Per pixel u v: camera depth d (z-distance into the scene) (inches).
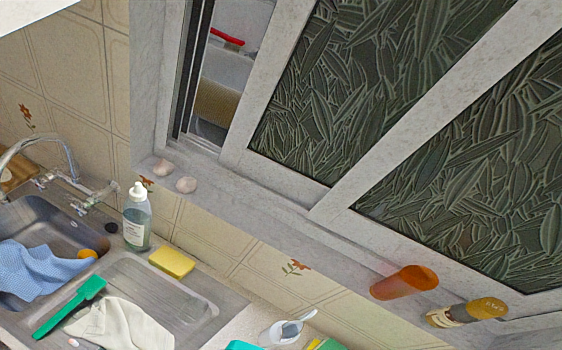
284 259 24.96
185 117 25.55
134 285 33.03
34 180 32.18
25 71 25.66
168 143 27.04
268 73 18.25
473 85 12.91
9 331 30.91
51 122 29.57
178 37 18.46
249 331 30.82
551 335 18.44
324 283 24.35
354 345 28.88
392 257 22.13
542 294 17.93
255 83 19.16
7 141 39.51
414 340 23.34
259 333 30.57
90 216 36.18
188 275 33.13
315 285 25.23
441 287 21.91
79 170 34.01
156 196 28.89
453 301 21.64
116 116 23.37
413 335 22.96
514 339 20.28
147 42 18.57
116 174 30.04
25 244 41.93
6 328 31.04
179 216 29.27
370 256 22.86
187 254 34.25
